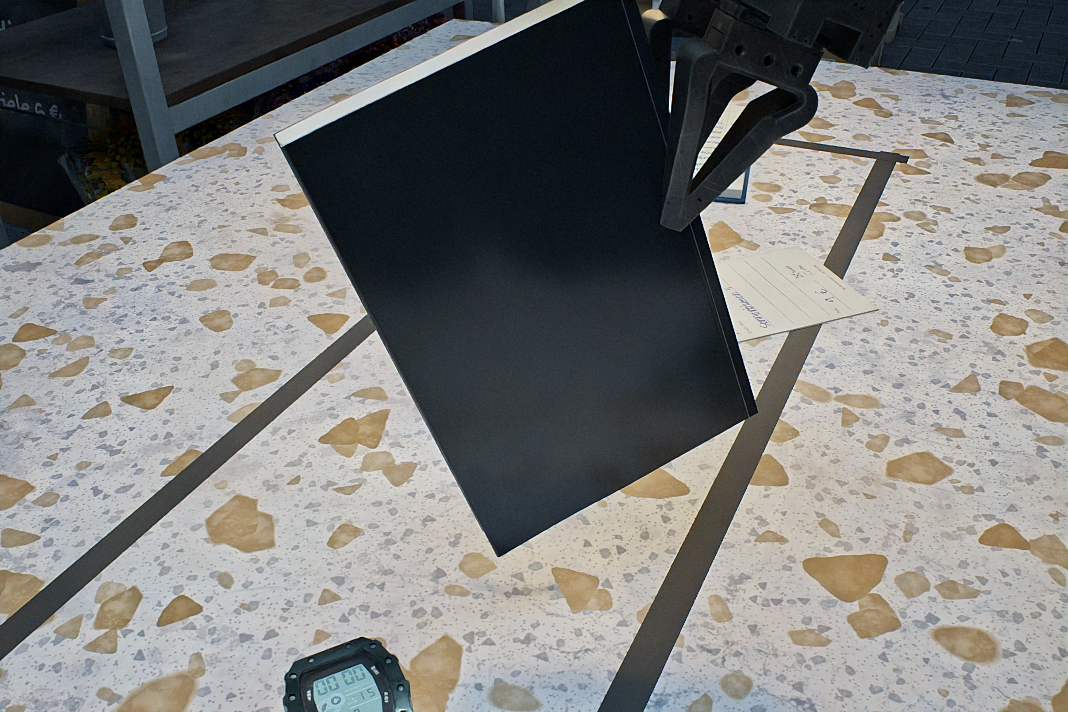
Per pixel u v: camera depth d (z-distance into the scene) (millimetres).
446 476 564
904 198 850
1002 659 447
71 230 845
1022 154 922
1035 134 962
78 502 555
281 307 727
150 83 1133
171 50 1308
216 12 1463
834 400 613
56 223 858
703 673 446
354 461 578
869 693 435
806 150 943
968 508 530
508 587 493
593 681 445
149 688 448
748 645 459
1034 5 4281
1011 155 921
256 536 528
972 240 783
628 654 456
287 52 1322
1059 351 651
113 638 473
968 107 1027
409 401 625
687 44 362
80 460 586
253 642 468
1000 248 771
